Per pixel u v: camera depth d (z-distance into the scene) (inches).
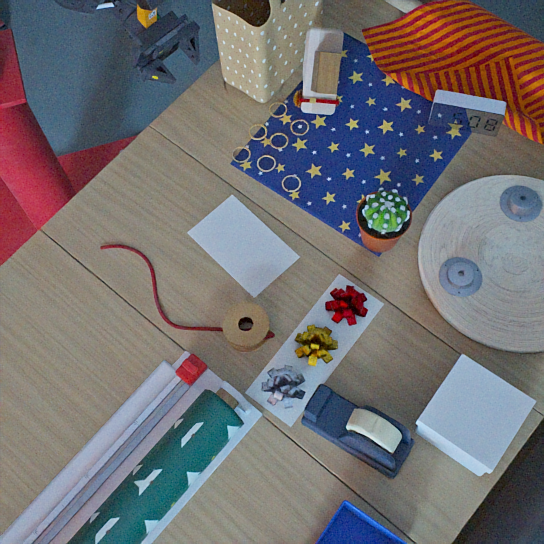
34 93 91.93
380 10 57.56
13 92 58.88
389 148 52.90
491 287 47.63
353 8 57.75
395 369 46.88
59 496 44.79
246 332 47.16
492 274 47.96
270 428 45.86
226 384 44.55
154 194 52.36
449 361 46.92
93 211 52.08
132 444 45.22
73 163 87.33
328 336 46.65
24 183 69.65
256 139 53.54
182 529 43.89
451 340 47.42
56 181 72.27
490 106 50.93
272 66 52.14
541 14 92.94
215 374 47.31
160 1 46.50
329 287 49.10
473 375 43.38
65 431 46.39
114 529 41.21
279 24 49.57
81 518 44.15
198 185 52.47
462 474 44.32
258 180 52.38
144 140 54.07
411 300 48.55
